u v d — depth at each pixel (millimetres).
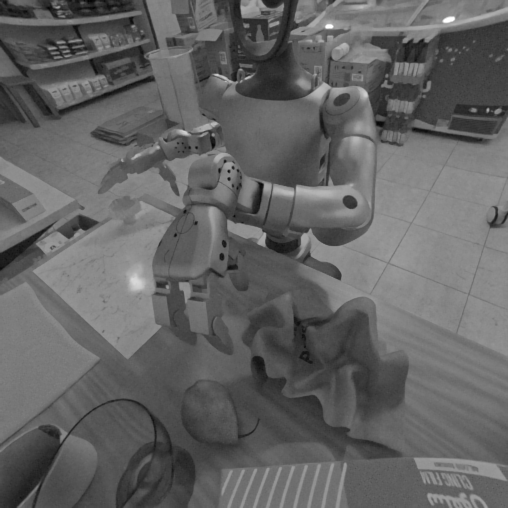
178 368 467
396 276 1618
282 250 741
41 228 724
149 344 502
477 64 2226
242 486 315
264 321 474
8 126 3812
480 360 435
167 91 4332
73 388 460
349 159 409
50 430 348
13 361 502
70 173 2811
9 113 4149
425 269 1633
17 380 478
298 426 396
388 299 1521
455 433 376
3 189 730
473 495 280
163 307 320
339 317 431
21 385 471
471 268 1609
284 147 510
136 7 4349
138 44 4358
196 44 3239
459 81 2323
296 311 459
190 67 3286
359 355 411
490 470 288
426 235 1814
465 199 2019
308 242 765
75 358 493
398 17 2810
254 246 646
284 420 403
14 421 436
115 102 4201
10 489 353
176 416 419
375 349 388
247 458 376
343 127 437
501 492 281
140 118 3377
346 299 529
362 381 415
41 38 3831
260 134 518
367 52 2436
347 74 2350
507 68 2174
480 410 392
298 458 371
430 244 1759
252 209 366
